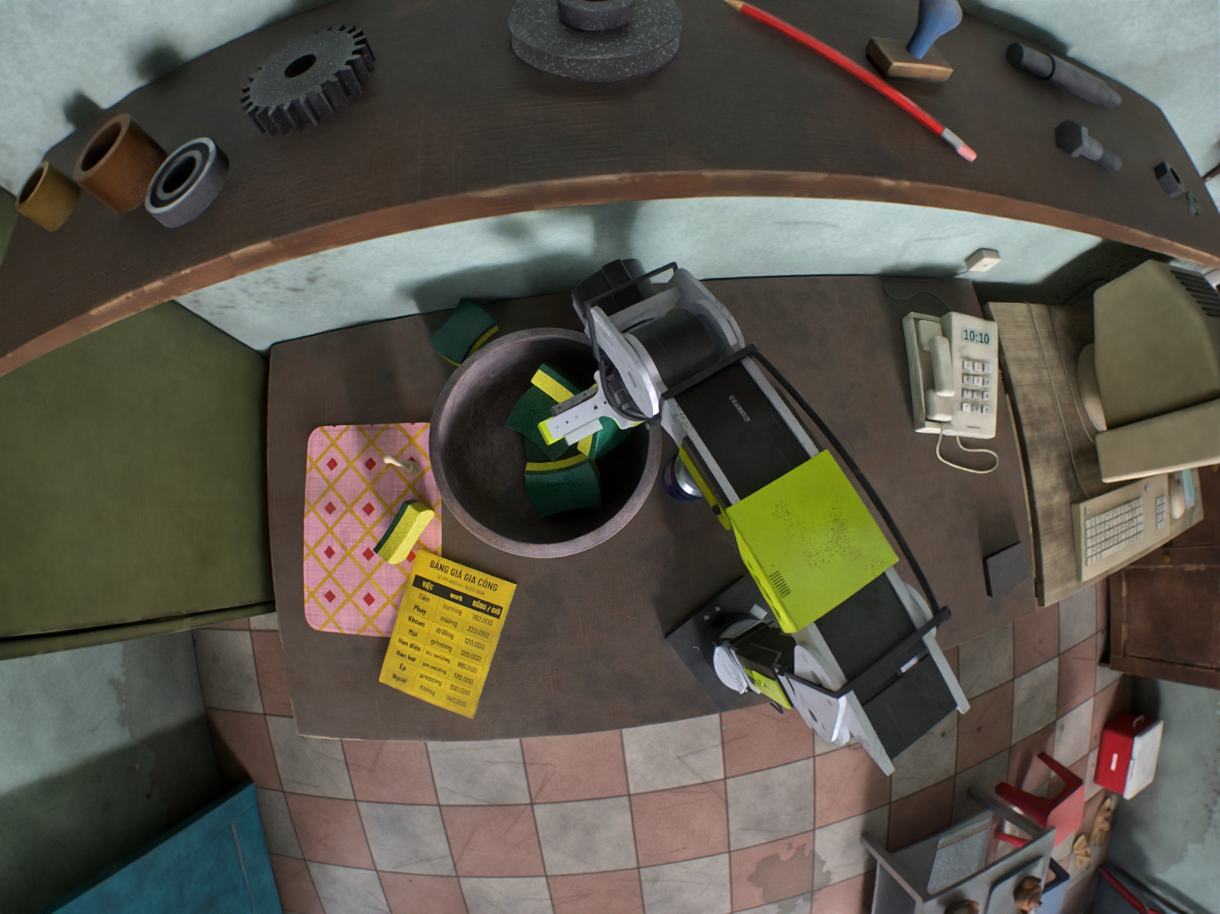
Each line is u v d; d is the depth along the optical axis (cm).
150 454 47.1
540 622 65.6
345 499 68.0
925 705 20.0
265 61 21.1
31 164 21.8
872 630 22.1
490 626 65.1
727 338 29.0
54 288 18.6
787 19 21.3
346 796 126.1
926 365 69.8
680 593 66.3
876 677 21.2
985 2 21.7
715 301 29.9
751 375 28.4
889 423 70.3
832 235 62.6
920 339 69.0
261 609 66.8
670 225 59.0
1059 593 65.0
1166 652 93.6
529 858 123.5
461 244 57.4
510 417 62.4
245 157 19.5
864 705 20.6
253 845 112.6
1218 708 77.3
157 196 17.7
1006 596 65.3
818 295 73.9
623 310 33.5
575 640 65.2
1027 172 19.8
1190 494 67.5
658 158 19.0
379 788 127.1
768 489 25.4
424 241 55.3
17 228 20.0
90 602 33.9
